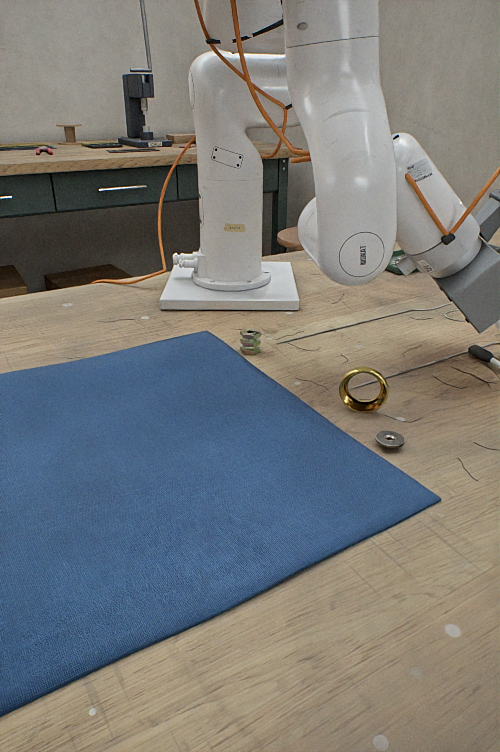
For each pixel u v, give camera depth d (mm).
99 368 623
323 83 490
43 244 2512
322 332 743
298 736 282
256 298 814
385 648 326
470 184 1741
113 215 2626
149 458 488
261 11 645
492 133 1640
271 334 740
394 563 385
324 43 476
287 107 753
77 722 287
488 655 323
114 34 2334
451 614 348
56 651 320
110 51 2351
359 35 476
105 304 837
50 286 2338
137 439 514
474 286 571
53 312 806
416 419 552
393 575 375
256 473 470
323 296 876
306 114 497
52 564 379
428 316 802
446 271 600
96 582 364
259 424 537
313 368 651
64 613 343
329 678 309
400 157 531
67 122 2370
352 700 298
